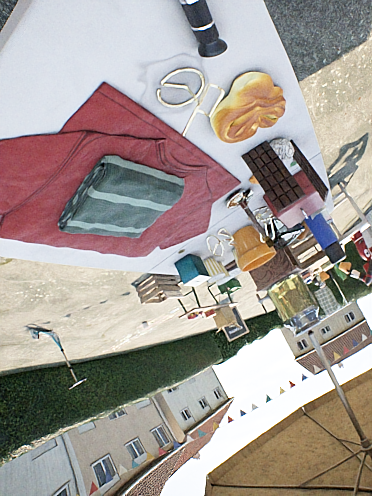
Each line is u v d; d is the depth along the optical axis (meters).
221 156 0.633
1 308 2.209
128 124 0.426
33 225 0.474
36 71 0.266
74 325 3.638
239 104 0.454
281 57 0.430
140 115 0.419
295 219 0.991
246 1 0.304
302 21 1.122
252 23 0.343
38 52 0.249
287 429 2.367
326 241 1.114
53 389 5.188
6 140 0.319
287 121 0.618
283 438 2.217
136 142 0.467
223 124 0.485
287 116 0.601
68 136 0.380
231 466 1.967
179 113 0.464
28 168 0.382
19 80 0.264
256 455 2.059
